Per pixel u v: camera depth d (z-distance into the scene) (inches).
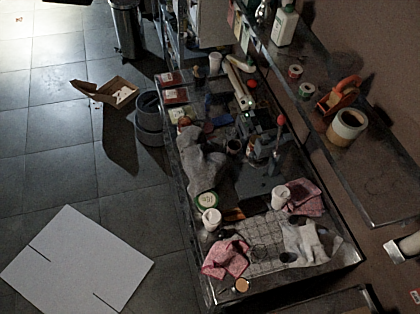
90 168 104.34
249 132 65.48
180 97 75.18
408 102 39.26
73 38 144.49
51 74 130.03
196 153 61.24
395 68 40.13
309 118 45.35
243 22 61.24
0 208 95.11
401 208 37.47
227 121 72.46
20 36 144.05
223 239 56.55
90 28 149.38
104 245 89.40
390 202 37.88
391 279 48.95
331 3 49.52
